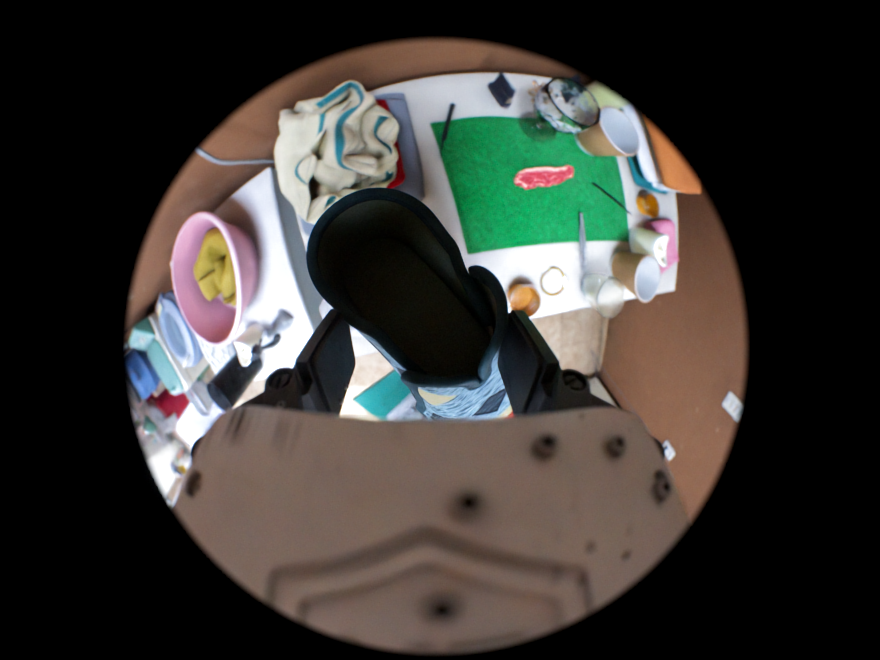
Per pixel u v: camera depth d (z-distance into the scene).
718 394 0.378
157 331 0.519
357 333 0.455
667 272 0.385
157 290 0.457
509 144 0.281
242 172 0.291
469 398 0.129
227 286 0.334
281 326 0.456
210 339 0.378
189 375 0.743
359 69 0.139
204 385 1.710
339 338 0.089
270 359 0.554
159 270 0.350
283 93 0.124
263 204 0.339
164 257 0.320
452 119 0.258
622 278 0.353
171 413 1.285
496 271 0.421
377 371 1.618
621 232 0.350
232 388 0.404
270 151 0.284
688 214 0.370
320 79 0.132
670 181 0.178
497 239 0.385
